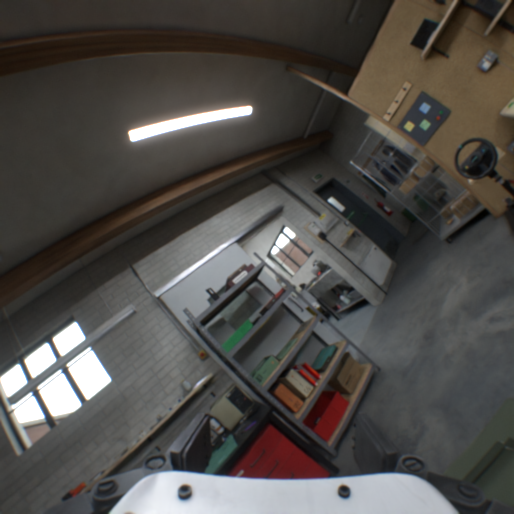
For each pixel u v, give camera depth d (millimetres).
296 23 1721
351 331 2990
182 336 1923
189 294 2118
